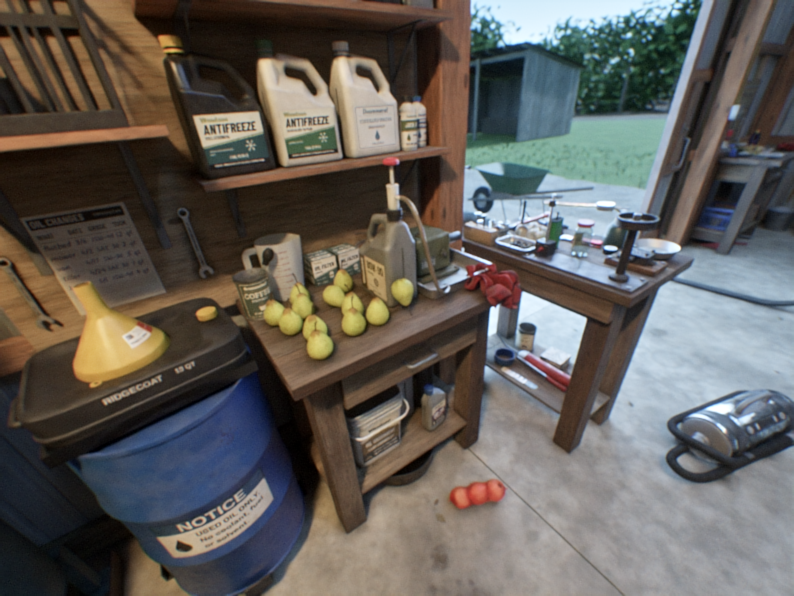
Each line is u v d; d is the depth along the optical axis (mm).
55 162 816
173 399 773
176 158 946
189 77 786
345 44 951
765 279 2841
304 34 1000
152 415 755
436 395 1394
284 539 1144
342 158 1114
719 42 2727
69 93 784
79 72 779
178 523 848
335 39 1051
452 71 1190
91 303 727
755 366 1971
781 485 1377
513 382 1703
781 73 3482
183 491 807
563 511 1345
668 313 2492
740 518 1282
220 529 920
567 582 1146
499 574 1178
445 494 1433
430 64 1191
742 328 2286
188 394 791
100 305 741
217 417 804
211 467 829
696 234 3438
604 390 1593
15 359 932
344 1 838
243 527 971
